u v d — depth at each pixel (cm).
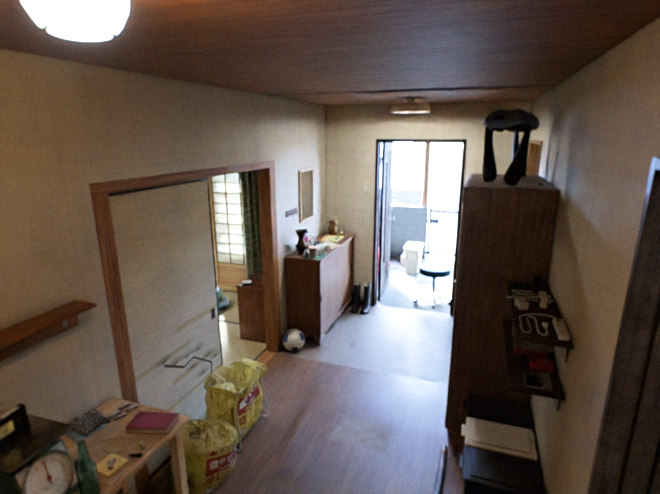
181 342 293.3
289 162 423.9
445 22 127.3
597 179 171.4
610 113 161.7
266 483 271.4
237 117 328.4
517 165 264.2
